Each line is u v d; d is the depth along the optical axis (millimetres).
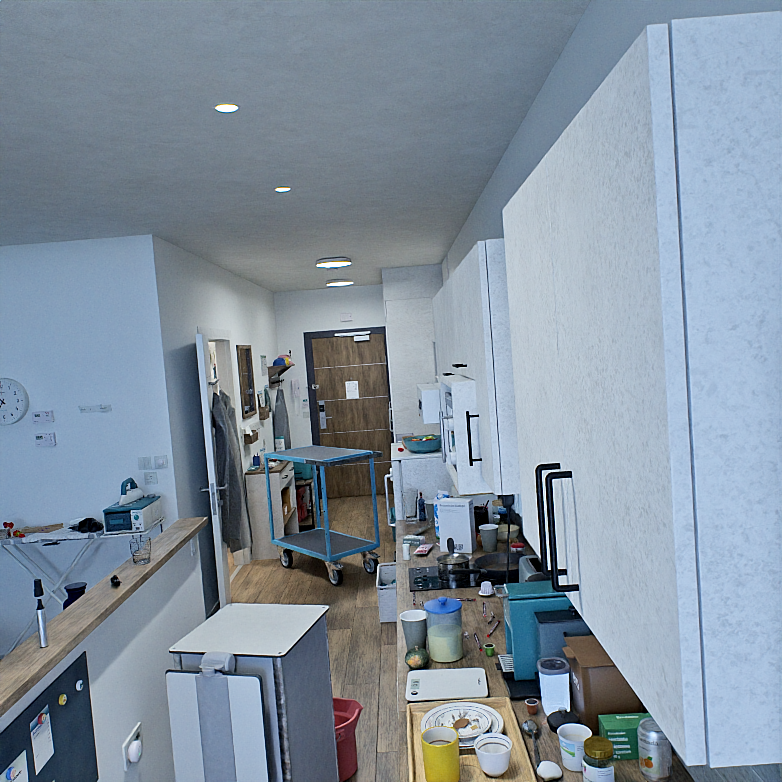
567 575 1063
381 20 1824
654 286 629
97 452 4581
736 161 606
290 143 2813
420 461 3966
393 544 6805
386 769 3159
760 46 601
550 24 1922
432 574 2959
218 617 2733
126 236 4502
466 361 2301
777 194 607
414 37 1939
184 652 2433
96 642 2134
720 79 602
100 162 2875
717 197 608
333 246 5580
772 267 611
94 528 4247
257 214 4135
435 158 3201
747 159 606
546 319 1075
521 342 1297
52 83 2062
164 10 1689
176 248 5010
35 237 4318
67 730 1907
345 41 1931
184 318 5077
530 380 1238
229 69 2058
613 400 773
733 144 605
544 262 1059
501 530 3460
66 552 4620
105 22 1726
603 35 1726
